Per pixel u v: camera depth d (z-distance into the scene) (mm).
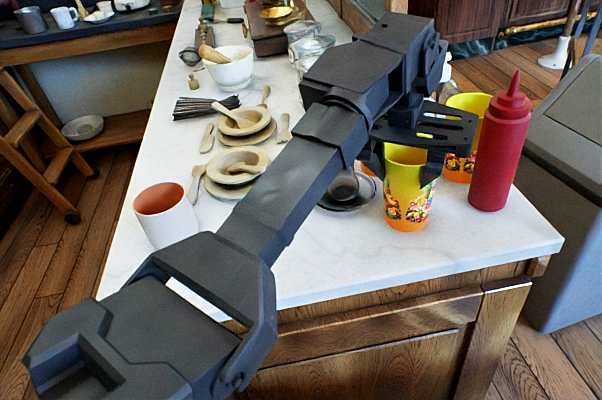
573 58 1958
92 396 199
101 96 2688
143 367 194
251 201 274
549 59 2926
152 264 267
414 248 559
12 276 1918
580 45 2018
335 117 294
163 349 210
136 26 1998
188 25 1559
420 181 515
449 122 420
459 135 408
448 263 535
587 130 1047
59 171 2109
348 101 293
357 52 323
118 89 2676
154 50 2555
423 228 586
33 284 1861
